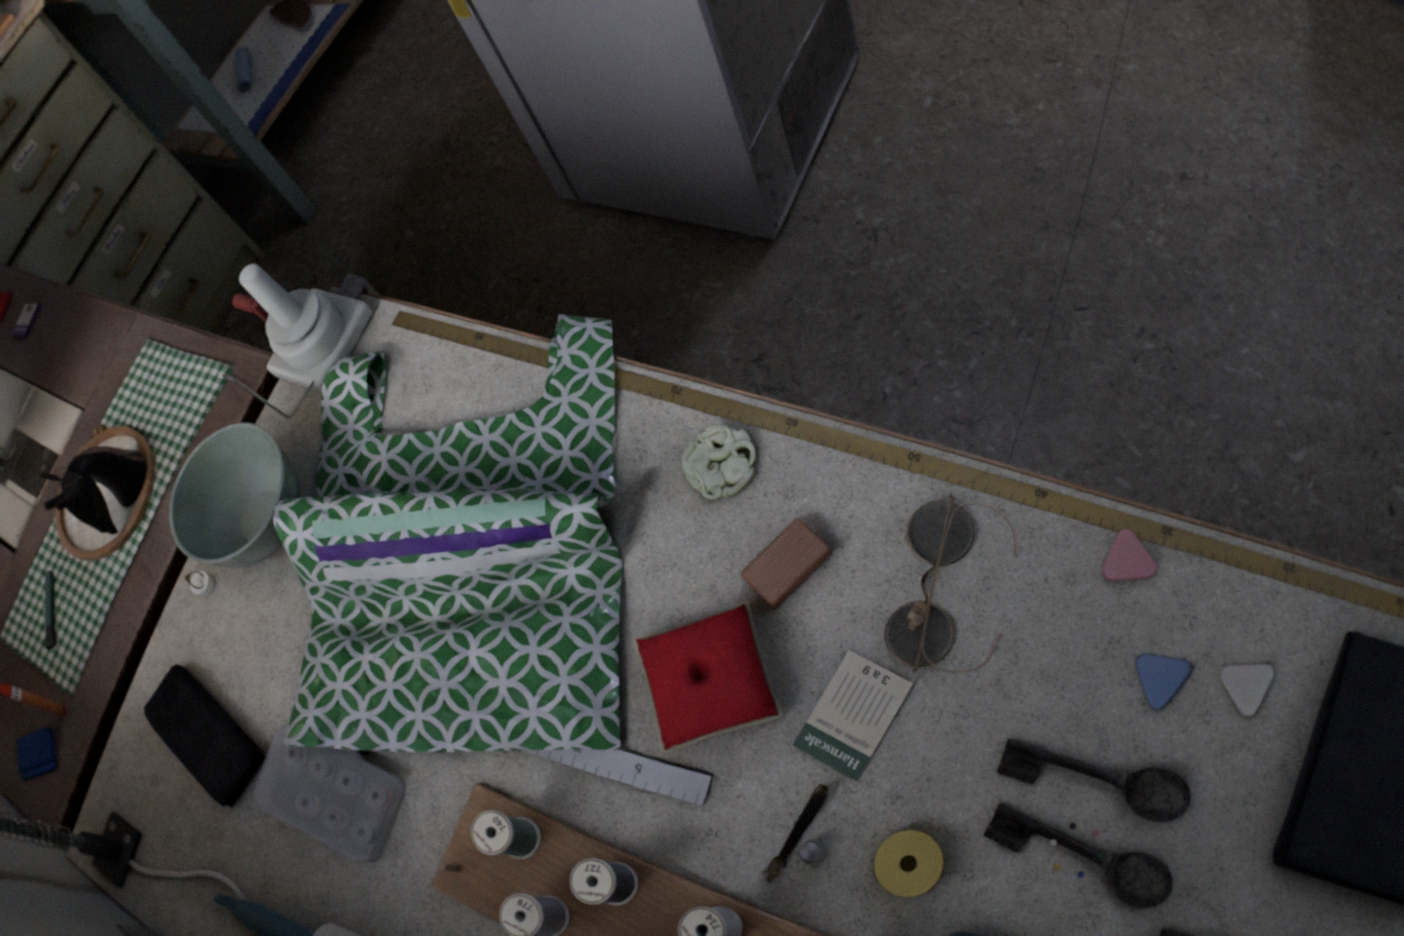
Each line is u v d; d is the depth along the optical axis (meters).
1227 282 1.581
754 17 1.470
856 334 1.703
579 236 1.927
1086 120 1.779
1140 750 0.646
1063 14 1.902
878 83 1.922
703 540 0.787
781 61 1.608
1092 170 1.731
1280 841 0.582
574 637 0.756
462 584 0.794
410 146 2.158
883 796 0.678
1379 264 1.522
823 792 0.680
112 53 1.932
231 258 2.024
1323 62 1.717
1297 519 1.396
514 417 0.861
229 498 0.893
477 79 2.200
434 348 0.925
